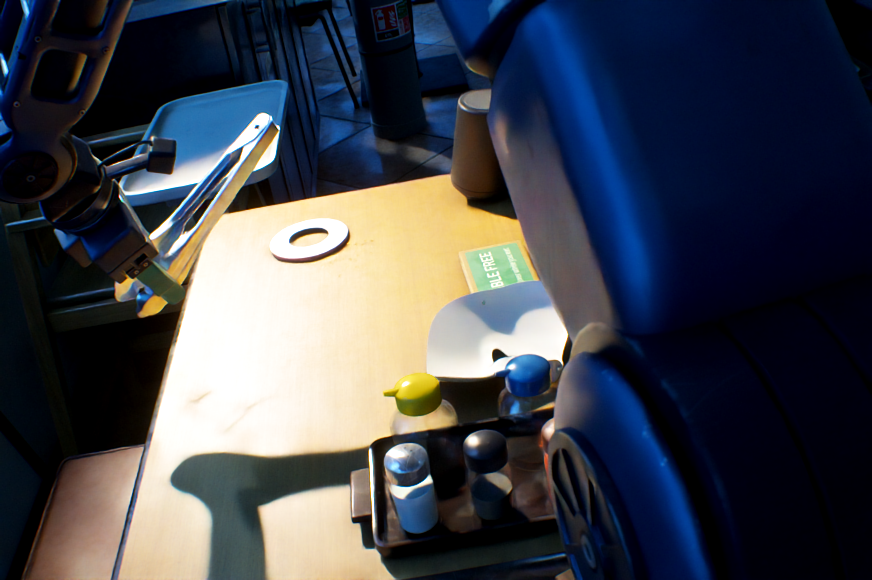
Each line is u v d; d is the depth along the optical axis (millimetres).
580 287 282
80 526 1163
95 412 1851
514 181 325
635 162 250
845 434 221
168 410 929
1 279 1748
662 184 248
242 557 737
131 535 777
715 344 241
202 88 1886
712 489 217
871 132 260
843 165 255
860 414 223
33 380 1817
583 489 270
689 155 251
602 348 274
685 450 227
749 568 210
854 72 267
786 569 211
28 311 1547
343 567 714
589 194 257
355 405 891
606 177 253
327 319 1033
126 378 2130
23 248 1497
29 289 1529
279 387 935
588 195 258
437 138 3341
